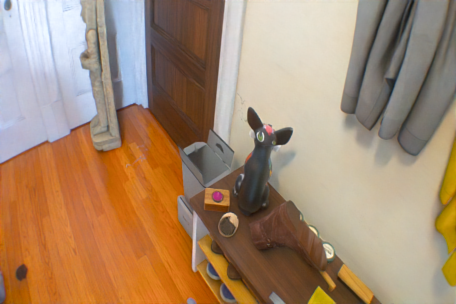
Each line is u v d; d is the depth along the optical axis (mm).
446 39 404
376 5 496
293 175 1029
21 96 1433
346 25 674
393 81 544
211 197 991
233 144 1303
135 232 1383
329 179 888
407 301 718
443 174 549
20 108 1467
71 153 1694
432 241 610
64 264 1167
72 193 1473
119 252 1285
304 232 796
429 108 486
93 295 1102
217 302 1195
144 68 1970
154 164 1747
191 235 1352
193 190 1247
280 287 805
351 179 811
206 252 1103
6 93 1346
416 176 620
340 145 813
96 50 1379
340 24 688
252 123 885
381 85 583
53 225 1299
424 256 641
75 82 1713
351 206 838
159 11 1570
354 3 632
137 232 1385
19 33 1246
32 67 1395
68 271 1148
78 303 1057
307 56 817
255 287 797
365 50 563
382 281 794
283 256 884
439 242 591
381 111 604
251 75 1058
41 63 1433
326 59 764
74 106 1782
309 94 857
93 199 1475
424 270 647
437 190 572
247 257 867
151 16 1650
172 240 1389
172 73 1657
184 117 1667
